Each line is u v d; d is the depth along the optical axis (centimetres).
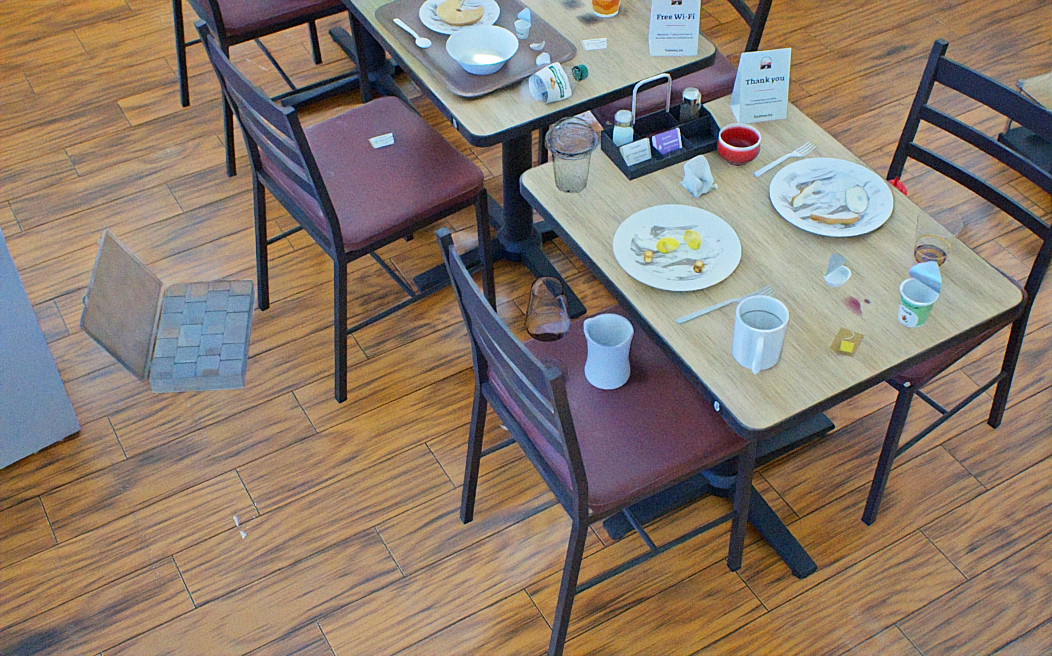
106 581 273.5
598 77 273.5
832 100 391.2
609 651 260.7
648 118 256.6
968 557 275.6
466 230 351.1
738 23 421.3
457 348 320.1
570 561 238.4
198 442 299.9
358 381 312.7
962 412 304.0
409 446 298.4
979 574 272.8
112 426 303.7
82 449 298.7
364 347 320.7
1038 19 421.3
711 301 225.7
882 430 300.4
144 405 308.0
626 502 234.7
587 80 272.8
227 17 338.9
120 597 270.7
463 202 293.7
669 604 268.2
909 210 242.3
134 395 310.3
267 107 256.7
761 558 275.9
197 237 350.1
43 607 269.1
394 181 290.4
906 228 238.7
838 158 253.4
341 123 305.7
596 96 268.8
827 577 272.4
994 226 350.1
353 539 280.4
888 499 286.5
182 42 377.6
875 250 234.6
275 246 347.3
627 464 233.2
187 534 281.7
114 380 313.7
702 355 216.7
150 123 386.4
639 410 242.4
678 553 277.0
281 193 295.4
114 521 284.3
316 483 291.2
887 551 276.9
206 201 360.7
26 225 354.3
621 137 250.3
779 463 293.9
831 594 269.5
